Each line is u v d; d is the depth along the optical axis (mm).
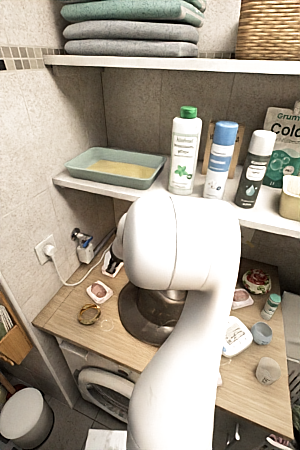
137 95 893
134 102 912
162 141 958
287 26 464
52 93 700
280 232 579
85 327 823
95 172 714
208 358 209
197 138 593
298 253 1010
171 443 204
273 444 820
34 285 813
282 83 715
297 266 1046
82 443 1223
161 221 186
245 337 754
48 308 881
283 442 996
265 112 772
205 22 703
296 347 1024
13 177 638
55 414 1320
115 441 581
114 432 595
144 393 230
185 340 226
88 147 931
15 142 620
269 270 1058
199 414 206
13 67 570
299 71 462
